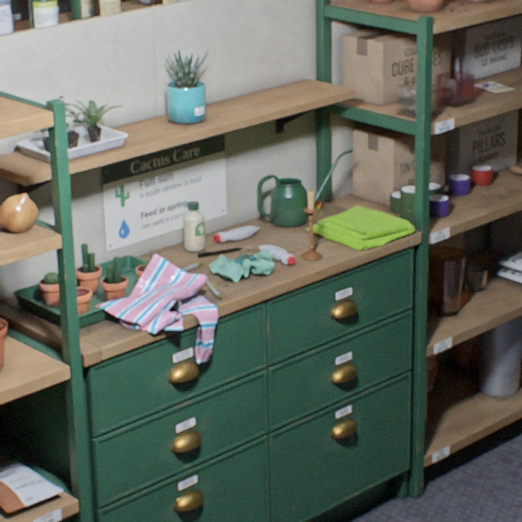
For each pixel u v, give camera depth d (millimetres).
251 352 4062
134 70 4103
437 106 4521
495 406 5034
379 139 4652
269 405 4161
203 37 4244
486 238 5381
